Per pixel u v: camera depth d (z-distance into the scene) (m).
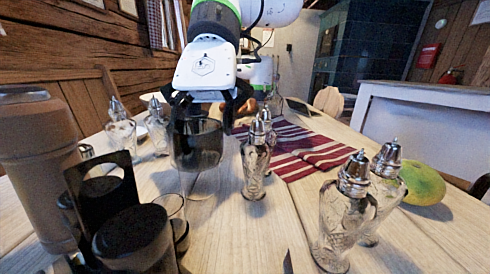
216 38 0.300
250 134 0.232
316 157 0.380
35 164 0.147
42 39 0.822
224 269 0.173
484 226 0.240
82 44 1.030
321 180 0.322
